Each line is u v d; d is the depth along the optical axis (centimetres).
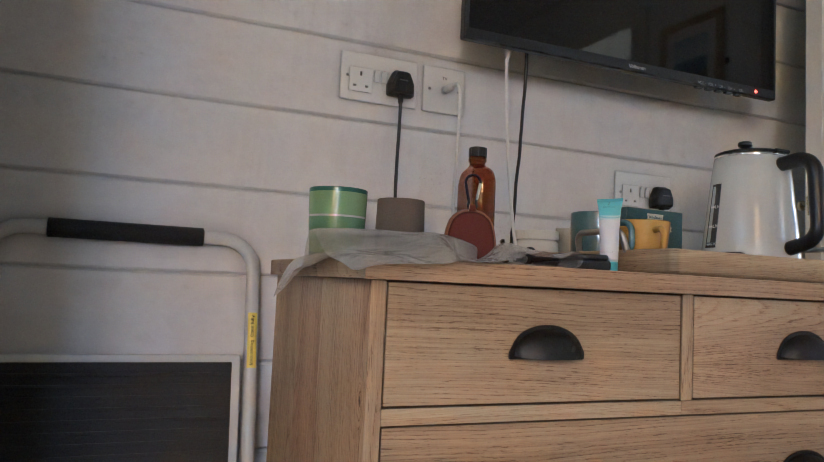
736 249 116.2
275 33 119.4
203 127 113.9
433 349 76.9
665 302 90.1
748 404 94.7
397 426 75.5
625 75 148.7
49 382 97.9
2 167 102.6
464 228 109.2
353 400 76.7
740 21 143.3
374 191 125.0
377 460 73.6
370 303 74.2
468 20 118.2
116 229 105.3
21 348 102.1
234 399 107.4
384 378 74.6
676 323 90.7
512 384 80.6
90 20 108.0
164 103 111.7
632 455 86.8
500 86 136.4
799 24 170.8
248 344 110.0
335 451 81.0
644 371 88.2
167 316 110.2
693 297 92.2
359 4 125.7
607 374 85.9
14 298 102.1
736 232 116.8
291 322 103.8
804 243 111.5
